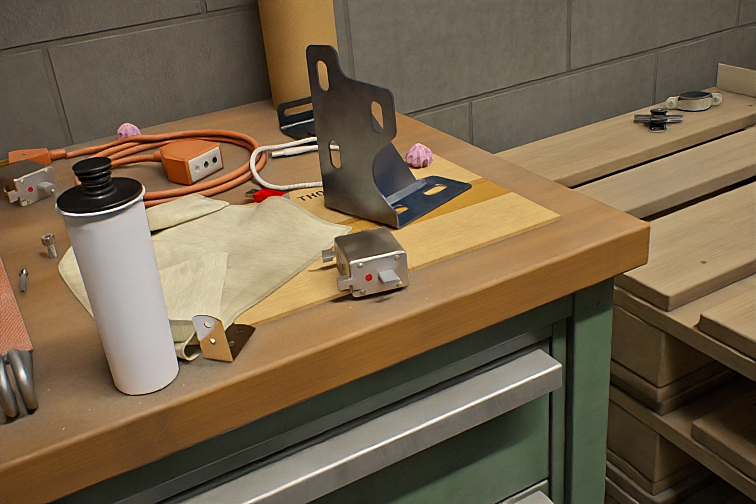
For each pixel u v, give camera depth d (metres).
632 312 0.950
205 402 0.545
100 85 1.033
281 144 0.933
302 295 0.634
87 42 1.008
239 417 0.563
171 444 0.544
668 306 0.903
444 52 1.261
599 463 0.825
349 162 0.725
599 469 0.829
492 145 1.371
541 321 0.713
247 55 1.111
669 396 0.965
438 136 0.938
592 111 1.453
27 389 0.520
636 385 0.983
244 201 0.819
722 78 1.492
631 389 1.007
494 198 0.763
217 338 0.557
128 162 0.929
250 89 1.130
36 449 0.503
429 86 1.269
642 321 0.940
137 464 0.537
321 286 0.644
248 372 0.556
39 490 0.509
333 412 0.635
